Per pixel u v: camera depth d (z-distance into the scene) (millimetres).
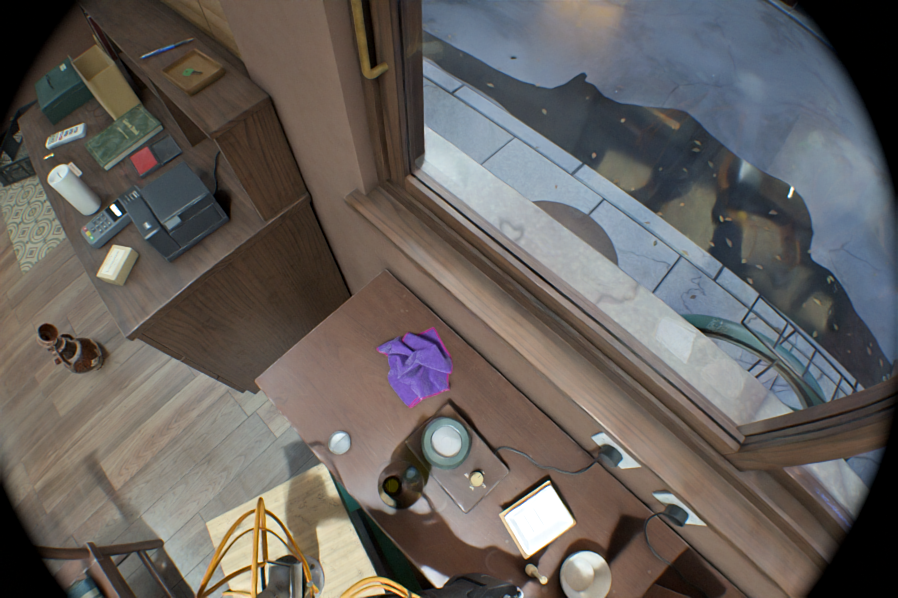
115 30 944
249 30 680
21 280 1874
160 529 1442
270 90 809
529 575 753
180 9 951
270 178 974
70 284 1867
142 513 1462
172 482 1516
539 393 865
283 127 909
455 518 818
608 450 733
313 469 924
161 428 1600
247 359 1442
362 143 712
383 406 910
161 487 1506
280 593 667
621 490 840
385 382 932
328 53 549
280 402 910
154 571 1251
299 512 885
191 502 1489
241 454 1569
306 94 696
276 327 1449
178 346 1116
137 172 1114
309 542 860
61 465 1517
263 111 832
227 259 1030
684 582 761
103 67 1219
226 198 1091
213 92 818
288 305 1413
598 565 763
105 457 1543
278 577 711
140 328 947
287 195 1056
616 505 828
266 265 1183
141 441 1576
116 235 1043
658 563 779
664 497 717
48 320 1786
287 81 716
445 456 806
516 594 702
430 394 907
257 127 848
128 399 1645
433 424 812
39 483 1477
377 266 1129
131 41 914
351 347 965
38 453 1528
